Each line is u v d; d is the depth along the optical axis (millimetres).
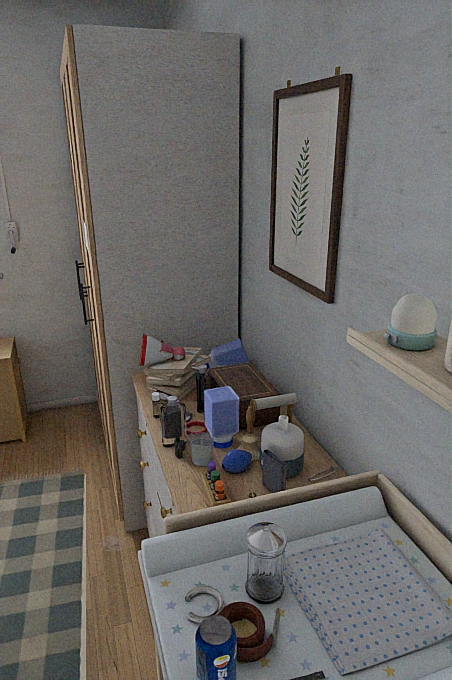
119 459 2183
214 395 1445
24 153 2822
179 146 1782
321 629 859
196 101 1744
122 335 1977
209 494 1257
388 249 1103
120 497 2260
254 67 1675
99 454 2923
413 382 811
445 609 888
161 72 1677
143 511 2327
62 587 2049
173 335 2045
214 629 740
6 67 2649
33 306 3147
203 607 912
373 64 1073
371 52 1075
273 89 1557
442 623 865
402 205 1039
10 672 1723
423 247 994
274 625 824
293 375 1680
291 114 1439
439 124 913
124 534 2329
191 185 1845
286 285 1645
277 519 1073
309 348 1539
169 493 1421
